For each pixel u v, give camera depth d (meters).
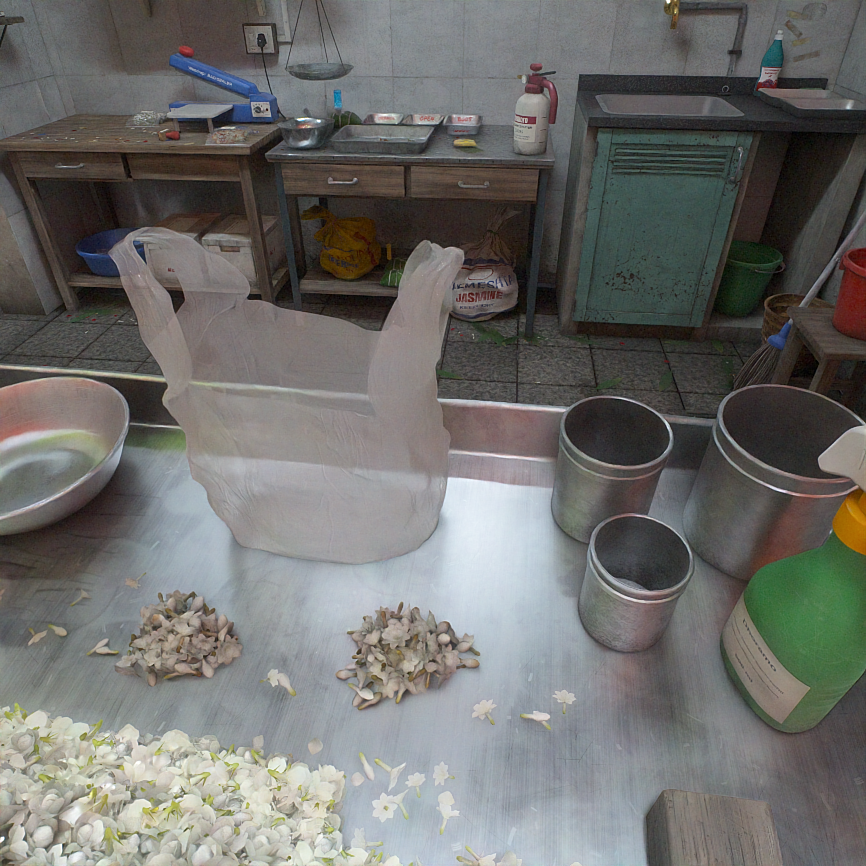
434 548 0.541
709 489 0.494
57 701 0.445
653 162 2.234
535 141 2.263
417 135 2.506
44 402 0.639
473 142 2.403
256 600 0.505
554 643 0.473
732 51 2.449
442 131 2.625
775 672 0.395
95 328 2.768
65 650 0.475
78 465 0.622
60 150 2.430
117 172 2.479
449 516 0.568
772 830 0.333
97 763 0.380
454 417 0.605
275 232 2.868
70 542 0.552
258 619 0.492
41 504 0.506
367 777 0.401
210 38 2.654
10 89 2.570
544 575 0.518
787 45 2.440
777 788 0.394
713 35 2.450
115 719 0.435
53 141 2.444
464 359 2.533
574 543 0.542
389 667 0.442
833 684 0.369
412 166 2.305
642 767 0.406
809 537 0.467
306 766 0.390
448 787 0.399
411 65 2.632
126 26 2.662
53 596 0.511
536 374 2.439
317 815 0.369
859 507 0.328
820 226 2.333
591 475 0.486
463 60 2.601
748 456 0.442
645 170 2.249
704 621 0.483
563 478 0.520
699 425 0.567
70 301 2.870
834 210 2.270
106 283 2.816
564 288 2.629
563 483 0.522
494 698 0.442
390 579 0.518
